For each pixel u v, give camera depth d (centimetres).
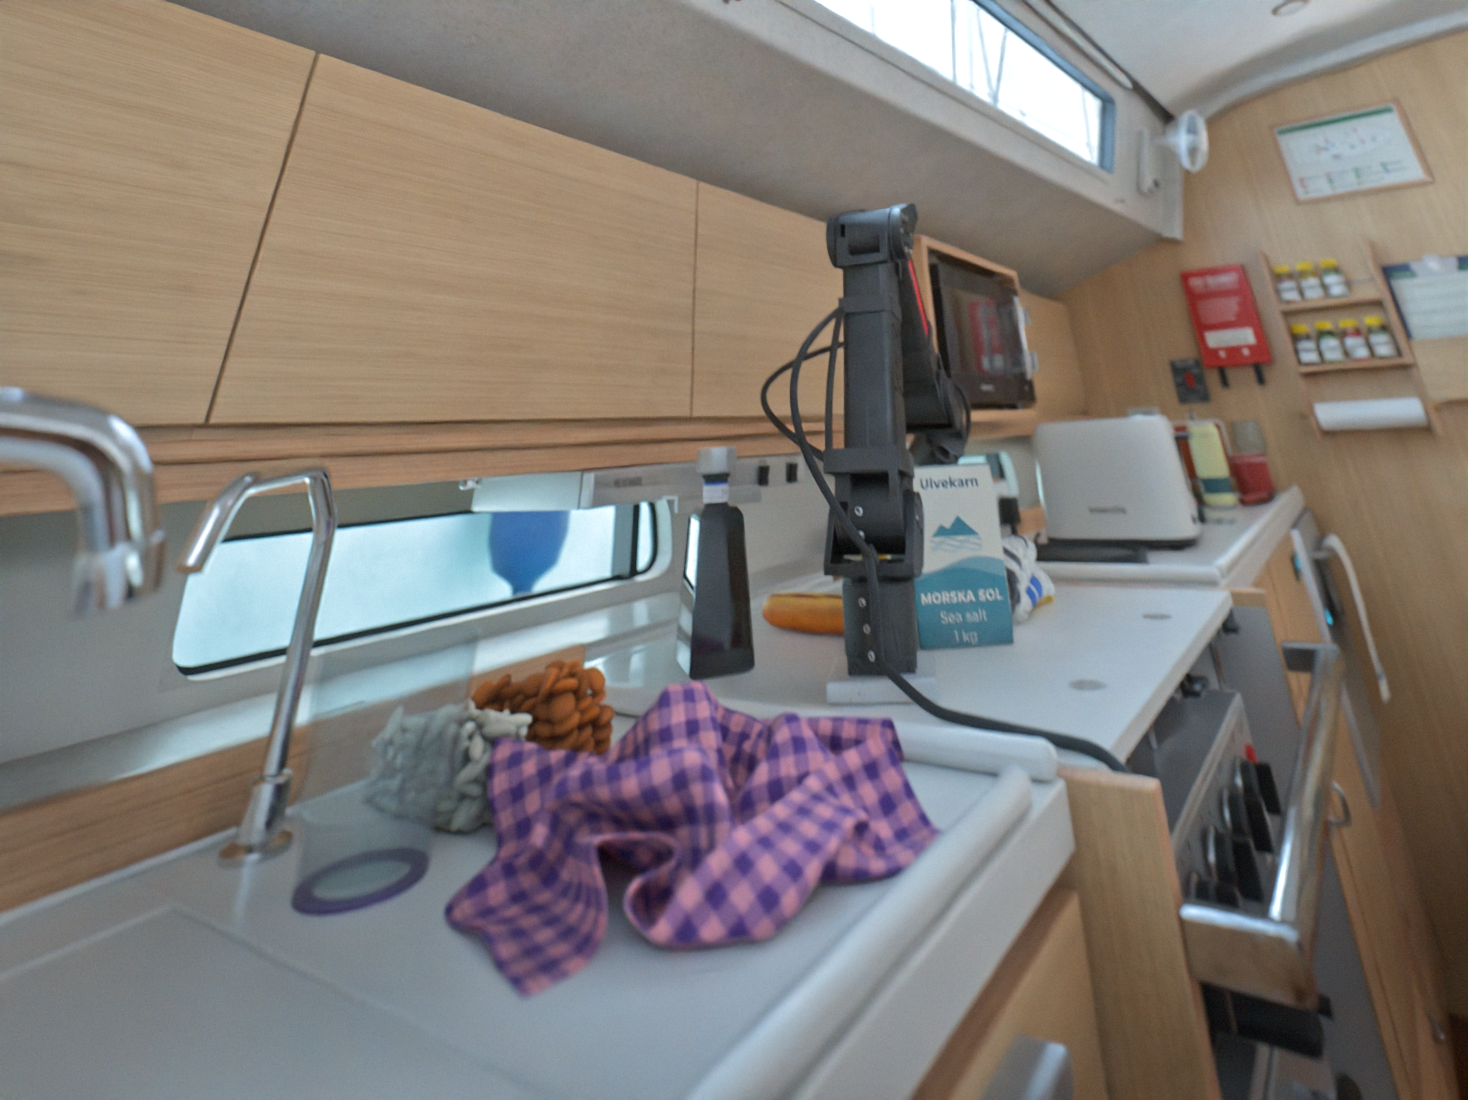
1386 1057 70.8
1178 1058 38.0
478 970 30.5
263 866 39.5
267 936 33.5
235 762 44.1
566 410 80.1
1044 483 130.3
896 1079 27.0
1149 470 123.0
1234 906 51.7
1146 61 202.0
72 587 23.3
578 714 48.3
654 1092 24.2
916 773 45.8
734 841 33.2
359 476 62.7
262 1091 25.2
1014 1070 31.7
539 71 88.4
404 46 79.0
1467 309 191.4
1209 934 39.1
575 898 34.2
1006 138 150.6
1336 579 186.5
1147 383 223.9
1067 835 42.3
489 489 83.3
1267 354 207.3
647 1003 28.1
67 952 33.3
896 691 58.4
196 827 42.0
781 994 25.6
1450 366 186.5
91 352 51.2
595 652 78.9
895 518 66.1
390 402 66.0
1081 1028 38.1
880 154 131.8
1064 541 117.4
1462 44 214.2
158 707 62.9
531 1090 24.8
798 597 83.2
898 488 67.4
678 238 102.2
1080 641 71.9
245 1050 27.1
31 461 23.1
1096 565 99.2
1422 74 216.6
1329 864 77.0
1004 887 35.9
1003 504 125.5
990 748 45.3
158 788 41.2
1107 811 43.0
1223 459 170.6
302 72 68.1
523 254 81.5
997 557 75.3
